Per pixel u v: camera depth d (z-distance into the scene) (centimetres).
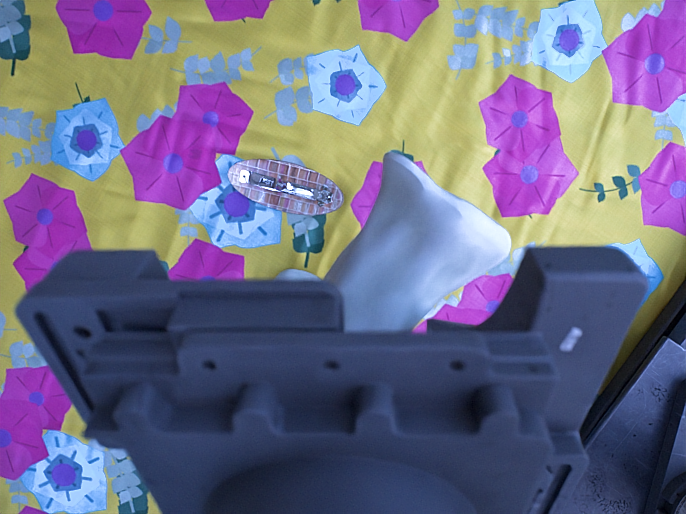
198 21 37.5
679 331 36.7
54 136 38.4
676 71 38.0
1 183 38.7
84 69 37.9
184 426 7.7
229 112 38.2
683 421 34.9
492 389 7.3
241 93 38.1
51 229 39.1
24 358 40.1
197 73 37.9
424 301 17.5
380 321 17.3
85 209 38.9
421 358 7.1
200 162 38.6
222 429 7.6
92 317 8.4
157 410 7.7
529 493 8.5
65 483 41.2
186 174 38.7
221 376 7.5
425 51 37.8
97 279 8.7
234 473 8.3
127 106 38.1
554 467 11.5
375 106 38.2
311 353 7.1
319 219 39.0
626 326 9.1
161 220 39.0
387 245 16.8
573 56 37.9
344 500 7.3
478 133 38.4
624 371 39.4
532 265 8.9
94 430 7.7
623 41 37.8
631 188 38.9
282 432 7.6
